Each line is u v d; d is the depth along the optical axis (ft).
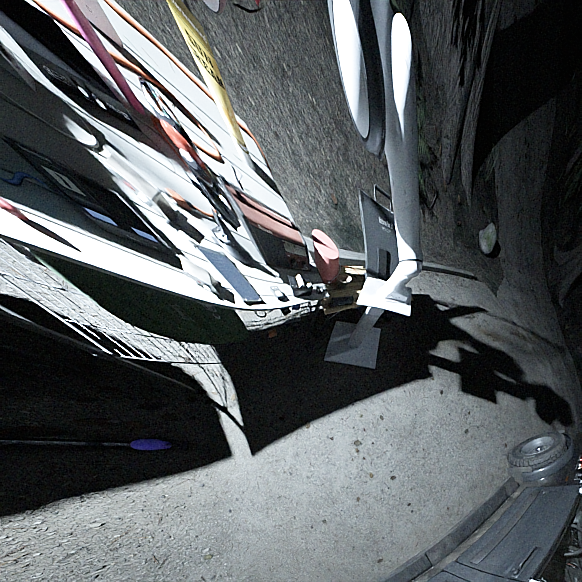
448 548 4.859
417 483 6.224
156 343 3.439
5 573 2.908
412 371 6.484
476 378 7.764
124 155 2.173
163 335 2.848
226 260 2.289
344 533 5.127
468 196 9.685
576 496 3.795
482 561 3.979
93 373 3.178
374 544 5.460
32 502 2.956
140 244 2.056
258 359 4.224
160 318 2.867
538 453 6.528
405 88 1.675
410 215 1.997
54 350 3.142
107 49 2.284
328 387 5.272
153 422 3.277
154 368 3.376
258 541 3.868
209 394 3.610
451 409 7.035
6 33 2.043
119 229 1.996
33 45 2.060
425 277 7.424
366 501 5.498
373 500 5.587
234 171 2.480
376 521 5.563
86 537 3.032
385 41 1.639
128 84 2.246
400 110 1.699
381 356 6.045
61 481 3.009
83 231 1.965
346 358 5.503
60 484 3.006
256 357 4.187
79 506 3.021
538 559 2.937
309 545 4.630
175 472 3.298
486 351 8.342
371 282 3.415
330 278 3.657
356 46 1.560
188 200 2.291
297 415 4.848
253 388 4.187
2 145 1.938
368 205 3.186
